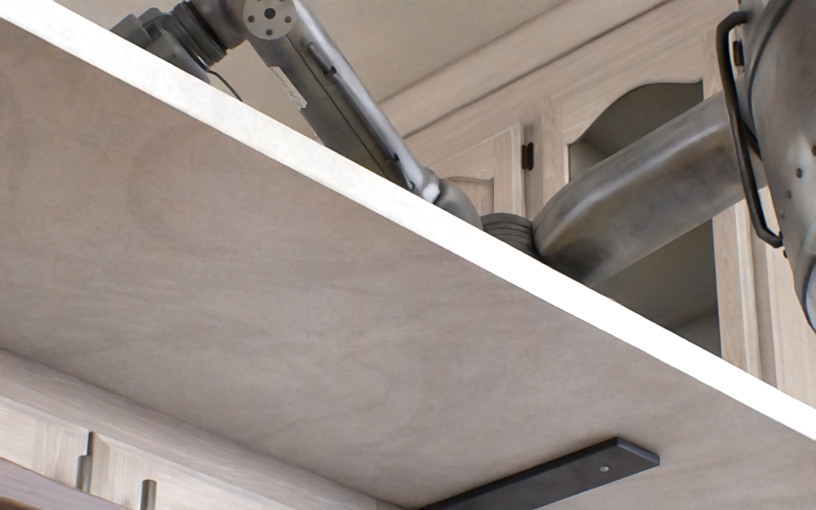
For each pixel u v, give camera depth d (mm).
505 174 3861
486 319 1633
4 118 1390
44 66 1337
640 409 1772
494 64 3996
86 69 1339
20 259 1556
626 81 3719
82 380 1732
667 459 1862
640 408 1770
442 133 4078
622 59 3780
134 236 1525
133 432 1753
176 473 1744
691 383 1728
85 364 1708
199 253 1546
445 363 1700
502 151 3891
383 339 1664
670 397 1751
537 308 1616
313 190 1467
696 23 3676
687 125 1898
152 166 1441
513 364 1700
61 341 1672
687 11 3710
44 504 1246
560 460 1854
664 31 3733
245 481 1828
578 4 3861
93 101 1371
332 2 3896
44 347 1682
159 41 1882
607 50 3823
